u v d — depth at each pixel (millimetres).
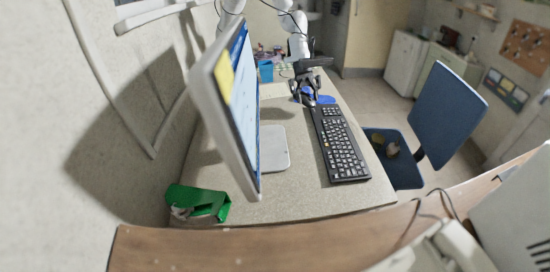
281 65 1144
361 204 460
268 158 585
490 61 993
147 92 423
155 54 450
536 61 508
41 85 121
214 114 215
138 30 353
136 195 348
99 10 206
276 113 769
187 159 614
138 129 365
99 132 254
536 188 89
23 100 95
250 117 386
